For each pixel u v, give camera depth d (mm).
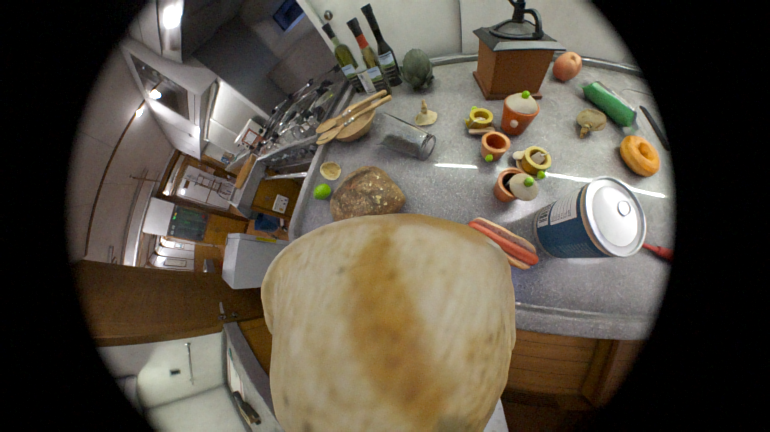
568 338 374
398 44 364
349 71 435
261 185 981
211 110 818
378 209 257
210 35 323
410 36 325
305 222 434
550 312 115
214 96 669
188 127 779
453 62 351
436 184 281
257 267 977
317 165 461
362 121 448
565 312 106
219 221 2267
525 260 148
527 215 183
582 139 136
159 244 2055
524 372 445
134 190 647
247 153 1270
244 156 1372
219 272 1179
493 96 250
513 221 194
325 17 281
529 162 171
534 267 157
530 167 175
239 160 1544
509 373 494
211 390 370
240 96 680
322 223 397
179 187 2757
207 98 622
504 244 169
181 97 435
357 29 234
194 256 2759
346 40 376
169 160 1343
